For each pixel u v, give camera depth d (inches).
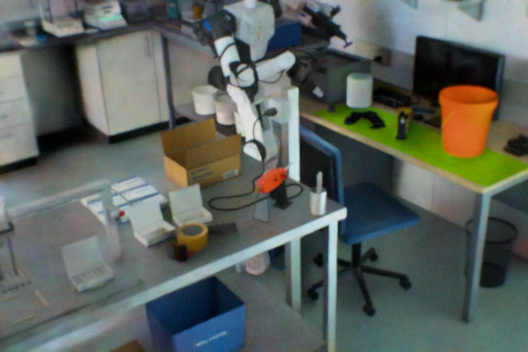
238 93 136.89
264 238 91.33
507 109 138.02
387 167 166.66
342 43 174.28
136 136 215.89
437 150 126.21
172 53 210.41
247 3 129.70
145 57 205.31
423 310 129.73
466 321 125.51
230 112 195.34
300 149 122.48
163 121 216.82
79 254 83.29
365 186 137.83
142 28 199.77
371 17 162.92
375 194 134.12
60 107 221.05
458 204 156.60
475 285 122.32
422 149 126.88
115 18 201.27
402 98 148.15
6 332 74.53
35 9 205.85
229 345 106.26
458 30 142.63
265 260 139.22
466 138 120.50
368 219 125.82
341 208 98.20
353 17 168.13
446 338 122.10
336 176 114.87
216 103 195.40
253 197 102.37
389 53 160.04
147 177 110.19
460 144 121.47
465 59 129.48
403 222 125.07
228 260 87.78
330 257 101.83
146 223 93.09
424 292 134.97
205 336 102.34
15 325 75.60
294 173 108.93
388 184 169.17
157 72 209.51
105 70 198.93
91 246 84.07
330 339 108.80
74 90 221.96
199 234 88.74
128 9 201.81
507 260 137.69
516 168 117.96
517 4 129.39
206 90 209.63
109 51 197.67
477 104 116.58
